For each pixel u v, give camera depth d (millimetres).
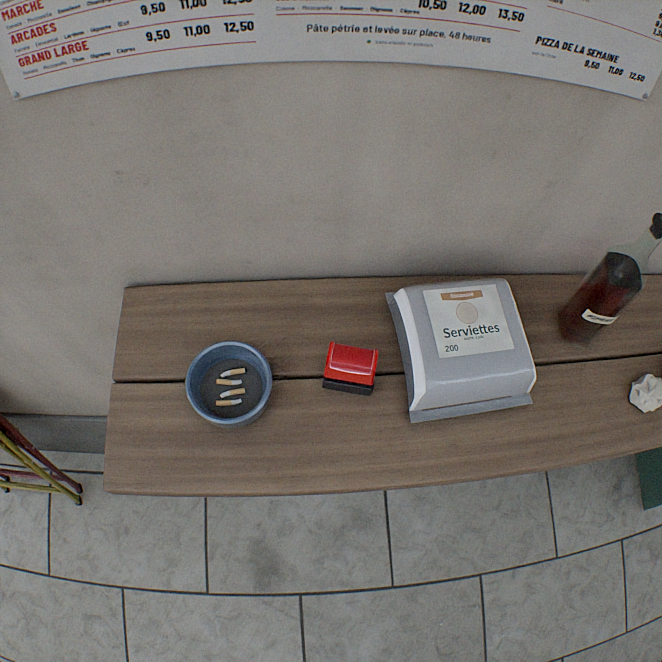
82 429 1319
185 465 572
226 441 590
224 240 624
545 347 669
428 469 584
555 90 428
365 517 1559
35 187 494
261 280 714
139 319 662
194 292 686
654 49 354
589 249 686
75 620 1302
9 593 1303
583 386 642
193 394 592
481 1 338
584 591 1422
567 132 479
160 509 1530
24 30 308
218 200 556
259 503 1565
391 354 655
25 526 1442
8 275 641
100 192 520
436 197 575
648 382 617
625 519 1547
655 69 377
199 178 521
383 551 1506
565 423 616
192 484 562
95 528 1475
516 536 1533
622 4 316
